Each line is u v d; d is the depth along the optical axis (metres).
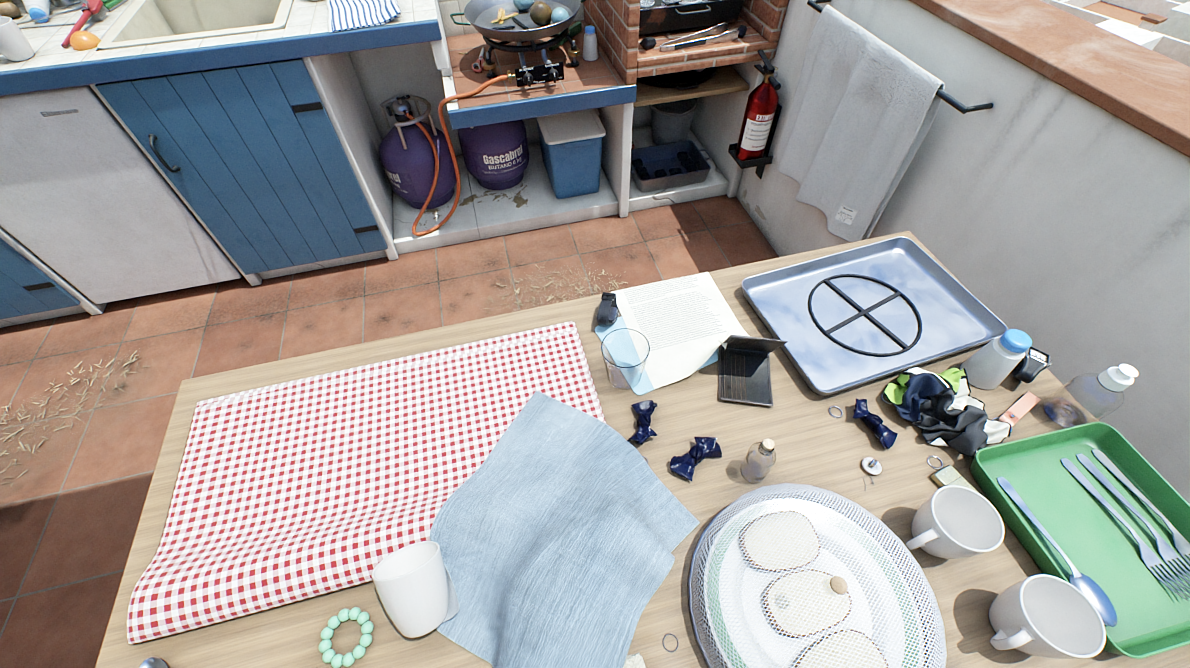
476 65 1.918
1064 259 1.044
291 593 0.654
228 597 0.645
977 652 0.621
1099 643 0.553
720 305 0.982
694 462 0.762
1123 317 0.964
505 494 0.709
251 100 1.534
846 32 1.386
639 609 0.600
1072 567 0.663
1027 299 1.136
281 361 0.921
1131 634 0.626
